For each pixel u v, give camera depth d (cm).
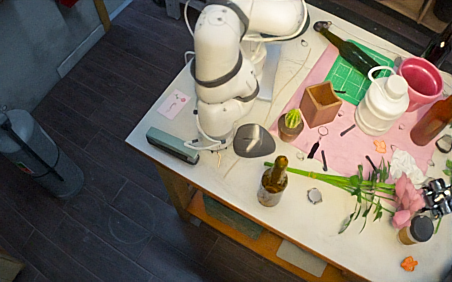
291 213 87.6
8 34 156.9
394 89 80.6
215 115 75.5
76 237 170.4
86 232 171.7
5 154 126.5
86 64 215.7
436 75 92.8
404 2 223.8
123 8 236.7
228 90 68.6
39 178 150.5
